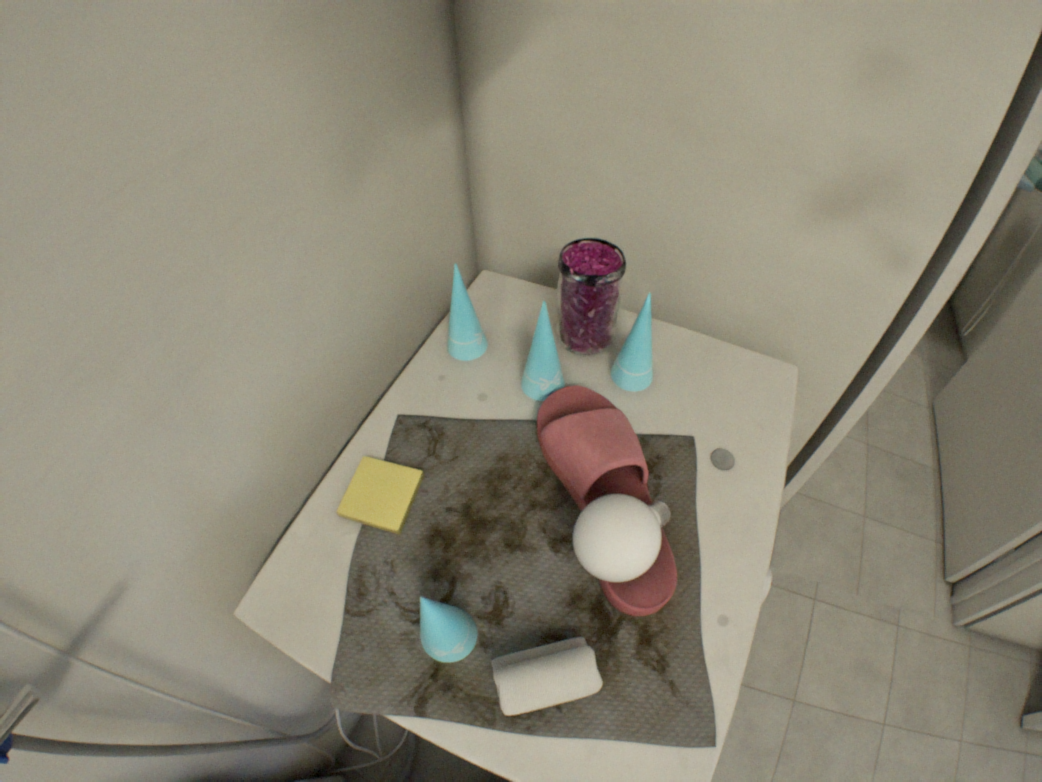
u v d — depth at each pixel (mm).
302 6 359
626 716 396
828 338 703
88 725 343
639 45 513
